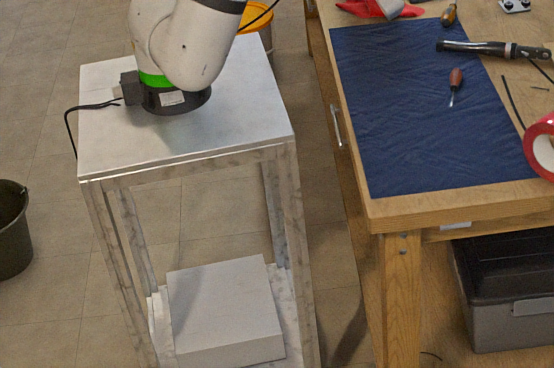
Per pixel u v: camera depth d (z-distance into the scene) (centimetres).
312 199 289.1
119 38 399.6
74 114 349.0
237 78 183.1
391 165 156.6
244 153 165.2
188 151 163.3
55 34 411.4
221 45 149.8
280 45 377.0
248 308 217.5
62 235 287.2
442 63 183.6
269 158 167.1
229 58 190.5
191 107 174.1
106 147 167.3
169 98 172.3
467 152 157.4
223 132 167.2
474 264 197.6
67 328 252.0
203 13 145.7
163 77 169.4
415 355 174.6
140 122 173.3
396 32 196.6
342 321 243.8
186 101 173.2
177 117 173.3
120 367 237.8
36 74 380.7
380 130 165.8
